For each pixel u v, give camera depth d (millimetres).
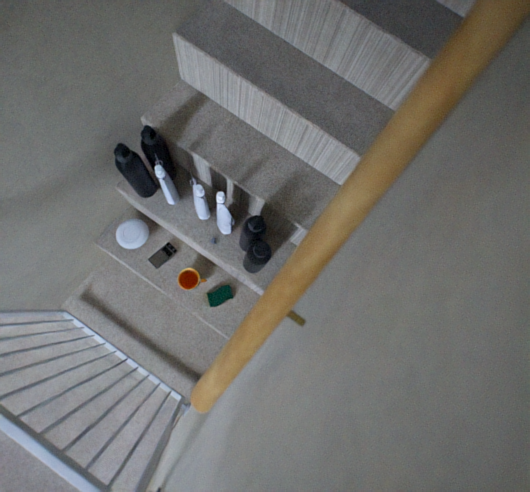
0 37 514
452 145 301
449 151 298
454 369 131
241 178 963
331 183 1011
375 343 203
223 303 1193
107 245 1192
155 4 762
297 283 308
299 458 201
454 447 109
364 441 154
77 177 888
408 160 253
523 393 99
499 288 136
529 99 216
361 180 263
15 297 966
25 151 685
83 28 633
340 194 278
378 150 255
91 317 1269
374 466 138
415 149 248
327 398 216
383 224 347
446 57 225
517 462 89
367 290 271
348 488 144
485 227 172
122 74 804
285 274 315
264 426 296
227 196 1112
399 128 244
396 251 266
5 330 1205
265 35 922
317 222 296
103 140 891
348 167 902
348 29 780
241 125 1027
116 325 1275
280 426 261
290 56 911
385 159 252
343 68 883
